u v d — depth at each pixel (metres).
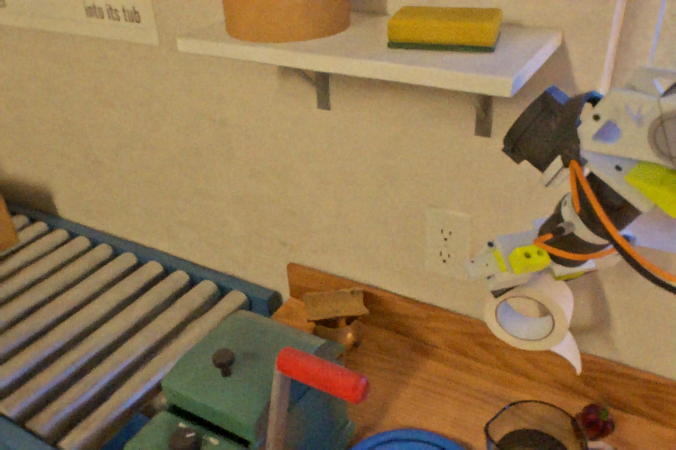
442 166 0.827
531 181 0.772
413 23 0.602
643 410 0.816
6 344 1.019
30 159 1.357
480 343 0.905
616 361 0.837
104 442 0.866
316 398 0.702
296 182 0.979
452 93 0.768
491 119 0.755
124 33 1.010
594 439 0.778
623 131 0.463
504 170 0.783
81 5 1.030
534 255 0.566
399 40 0.616
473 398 0.865
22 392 0.916
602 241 0.545
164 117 1.064
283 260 1.088
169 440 0.593
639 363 0.820
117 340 1.037
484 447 0.793
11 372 0.960
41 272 1.206
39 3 1.082
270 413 0.561
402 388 0.886
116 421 0.880
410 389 0.884
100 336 1.020
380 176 0.888
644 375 0.797
